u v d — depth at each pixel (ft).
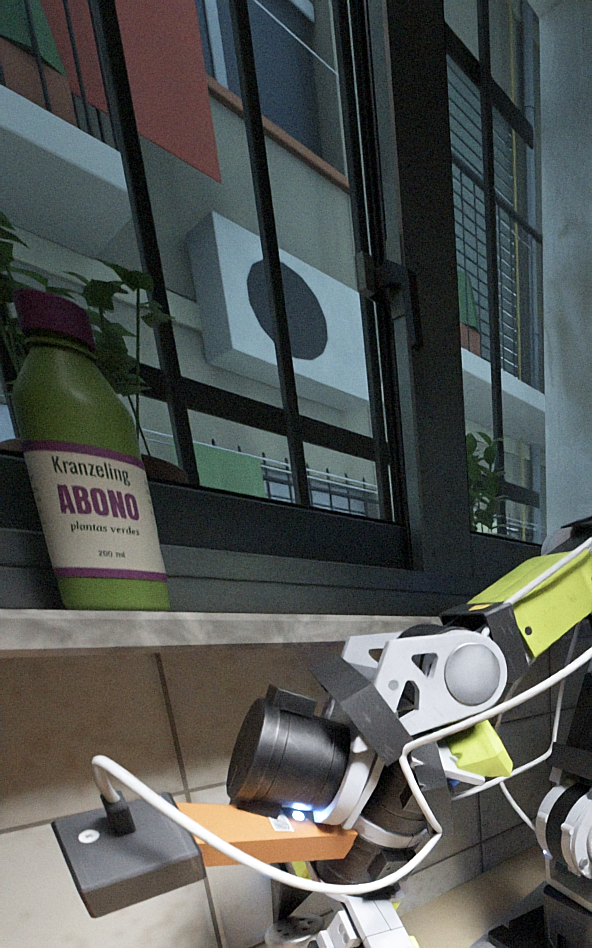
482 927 1.840
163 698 1.235
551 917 1.552
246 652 1.366
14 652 0.809
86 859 0.712
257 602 1.334
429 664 1.000
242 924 1.465
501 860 2.359
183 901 1.335
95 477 0.898
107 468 0.907
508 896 2.049
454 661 0.990
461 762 1.069
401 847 1.105
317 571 1.446
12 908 1.079
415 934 1.795
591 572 1.182
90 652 0.883
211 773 1.343
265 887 1.502
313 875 1.128
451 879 2.116
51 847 1.114
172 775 1.273
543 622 1.130
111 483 0.914
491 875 2.218
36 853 1.096
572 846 1.364
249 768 0.853
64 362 0.867
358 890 0.840
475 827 2.185
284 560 1.371
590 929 1.436
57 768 1.102
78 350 0.883
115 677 1.157
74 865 0.701
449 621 1.227
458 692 1.009
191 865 0.779
